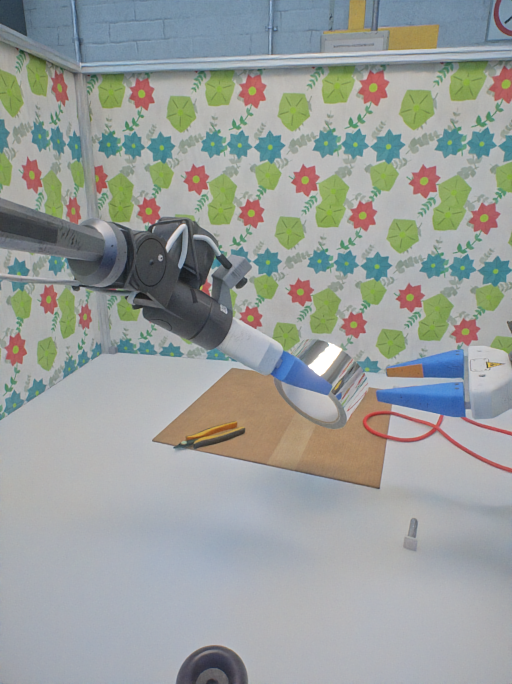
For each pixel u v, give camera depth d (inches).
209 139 40.80
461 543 22.85
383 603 19.45
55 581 20.33
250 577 20.68
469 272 40.20
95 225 14.50
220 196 42.17
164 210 43.55
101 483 27.18
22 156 34.89
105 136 42.43
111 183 43.70
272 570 21.07
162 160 42.14
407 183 38.92
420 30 48.24
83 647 17.41
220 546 22.46
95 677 16.34
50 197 38.54
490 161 37.27
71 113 40.62
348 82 37.41
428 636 18.02
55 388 40.13
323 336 44.49
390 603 19.45
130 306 47.35
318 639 17.84
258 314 45.03
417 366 23.29
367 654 17.28
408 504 25.68
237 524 23.97
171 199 43.10
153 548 22.28
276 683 16.22
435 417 35.77
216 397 38.45
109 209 44.54
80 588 19.99
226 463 29.35
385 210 39.91
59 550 22.09
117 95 41.10
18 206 11.63
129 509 24.99
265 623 18.48
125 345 48.89
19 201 34.90
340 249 41.64
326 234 41.46
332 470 28.51
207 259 19.13
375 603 19.44
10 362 35.16
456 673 16.64
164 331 47.51
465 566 21.44
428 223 39.59
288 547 22.45
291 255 42.64
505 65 35.10
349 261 41.82
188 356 47.89
